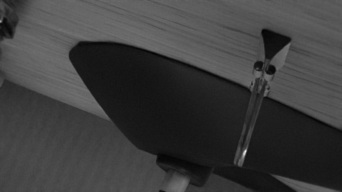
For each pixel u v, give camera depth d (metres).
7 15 0.189
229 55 0.169
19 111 0.370
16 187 0.359
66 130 0.369
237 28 0.147
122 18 0.174
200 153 0.211
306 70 0.157
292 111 0.192
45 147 0.366
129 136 0.240
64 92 0.336
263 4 0.129
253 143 0.200
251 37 0.149
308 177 0.207
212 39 0.161
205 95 0.194
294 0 0.121
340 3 0.115
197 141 0.207
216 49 0.168
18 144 0.365
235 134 0.199
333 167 0.202
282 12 0.129
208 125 0.200
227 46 0.162
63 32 0.214
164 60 0.192
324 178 0.206
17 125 0.368
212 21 0.149
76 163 0.364
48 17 0.203
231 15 0.141
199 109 0.197
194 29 0.159
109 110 0.235
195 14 0.149
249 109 0.141
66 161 0.364
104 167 0.365
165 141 0.217
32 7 0.199
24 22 0.222
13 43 0.264
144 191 0.363
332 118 0.188
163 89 0.198
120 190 0.362
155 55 0.193
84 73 0.231
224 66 0.180
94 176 0.363
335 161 0.201
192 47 0.174
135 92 0.206
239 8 0.135
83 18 0.188
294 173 0.206
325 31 0.130
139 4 0.157
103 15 0.178
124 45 0.197
